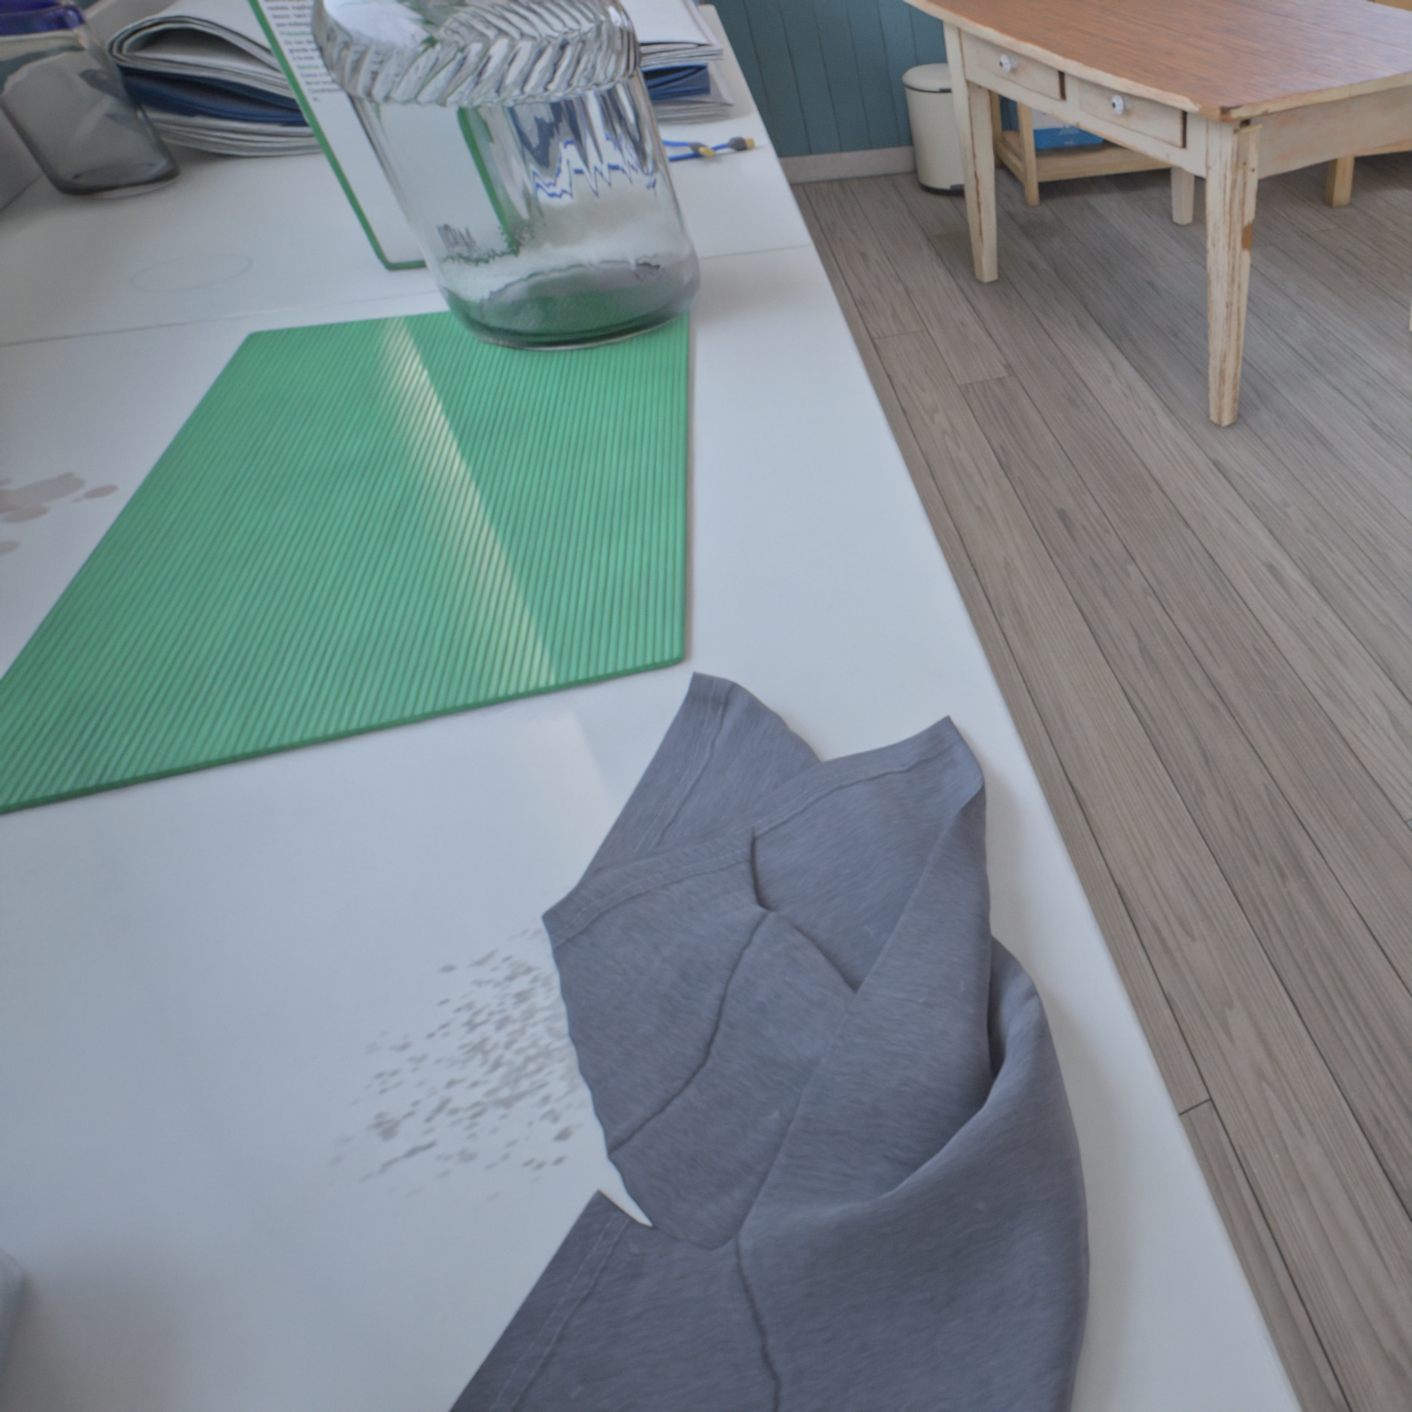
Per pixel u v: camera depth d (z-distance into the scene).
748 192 1.011
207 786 0.438
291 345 0.723
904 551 0.587
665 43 1.161
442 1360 0.292
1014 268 3.079
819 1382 0.289
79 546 0.553
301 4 0.721
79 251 0.831
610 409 0.680
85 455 0.617
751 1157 0.335
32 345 0.713
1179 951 1.372
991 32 2.265
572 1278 0.307
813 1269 0.302
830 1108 0.332
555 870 0.416
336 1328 0.296
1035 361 2.632
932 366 2.583
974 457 2.272
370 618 0.516
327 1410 0.282
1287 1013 1.313
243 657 0.491
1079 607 1.901
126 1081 0.345
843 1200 0.316
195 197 0.929
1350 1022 1.308
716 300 0.823
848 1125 0.329
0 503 0.578
